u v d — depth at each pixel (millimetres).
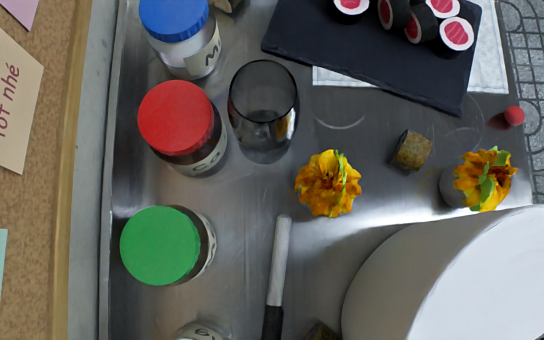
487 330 214
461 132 438
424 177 428
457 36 422
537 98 1284
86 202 349
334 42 448
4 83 211
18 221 226
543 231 224
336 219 420
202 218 372
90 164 360
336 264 411
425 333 214
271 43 448
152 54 458
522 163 430
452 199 401
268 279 409
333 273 410
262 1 471
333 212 353
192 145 329
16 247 223
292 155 434
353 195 365
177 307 404
